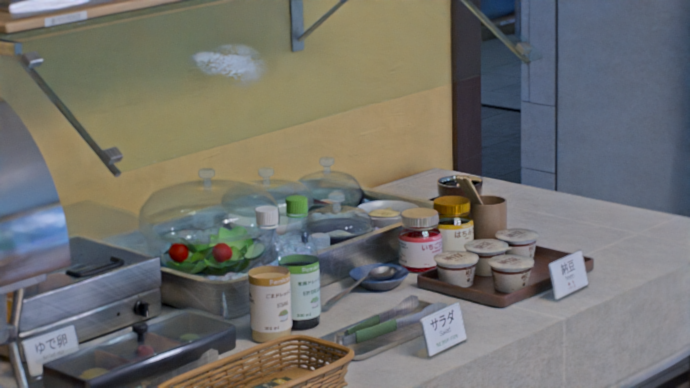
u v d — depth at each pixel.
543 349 2.558
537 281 2.741
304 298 2.552
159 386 2.247
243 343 2.525
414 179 3.353
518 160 6.554
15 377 2.264
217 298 2.602
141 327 2.416
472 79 3.504
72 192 2.820
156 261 2.608
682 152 4.703
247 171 3.103
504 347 2.487
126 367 2.352
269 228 2.484
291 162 3.181
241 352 2.357
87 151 2.829
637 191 4.829
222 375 2.330
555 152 4.996
